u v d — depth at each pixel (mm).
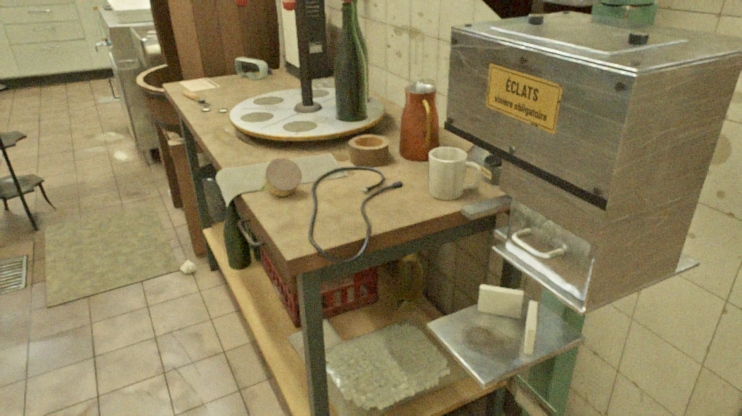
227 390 1773
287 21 1989
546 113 544
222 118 1641
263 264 1970
